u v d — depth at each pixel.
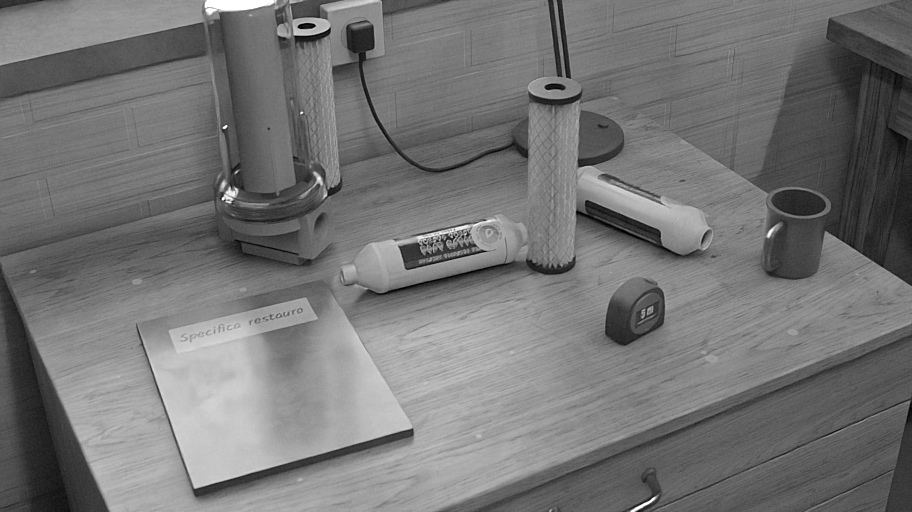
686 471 1.446
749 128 2.286
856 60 2.339
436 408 1.390
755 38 2.187
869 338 1.481
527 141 1.892
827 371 1.489
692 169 1.844
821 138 2.394
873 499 1.685
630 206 1.656
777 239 1.572
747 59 2.202
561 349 1.477
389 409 1.372
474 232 1.590
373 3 1.755
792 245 1.565
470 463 1.312
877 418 1.593
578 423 1.363
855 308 1.533
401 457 1.323
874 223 2.301
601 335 1.499
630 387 1.413
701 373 1.432
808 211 1.609
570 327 1.514
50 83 1.614
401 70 1.869
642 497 1.429
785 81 2.274
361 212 1.760
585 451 1.324
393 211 1.760
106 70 1.642
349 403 1.382
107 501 1.275
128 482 1.298
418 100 1.909
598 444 1.333
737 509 1.535
